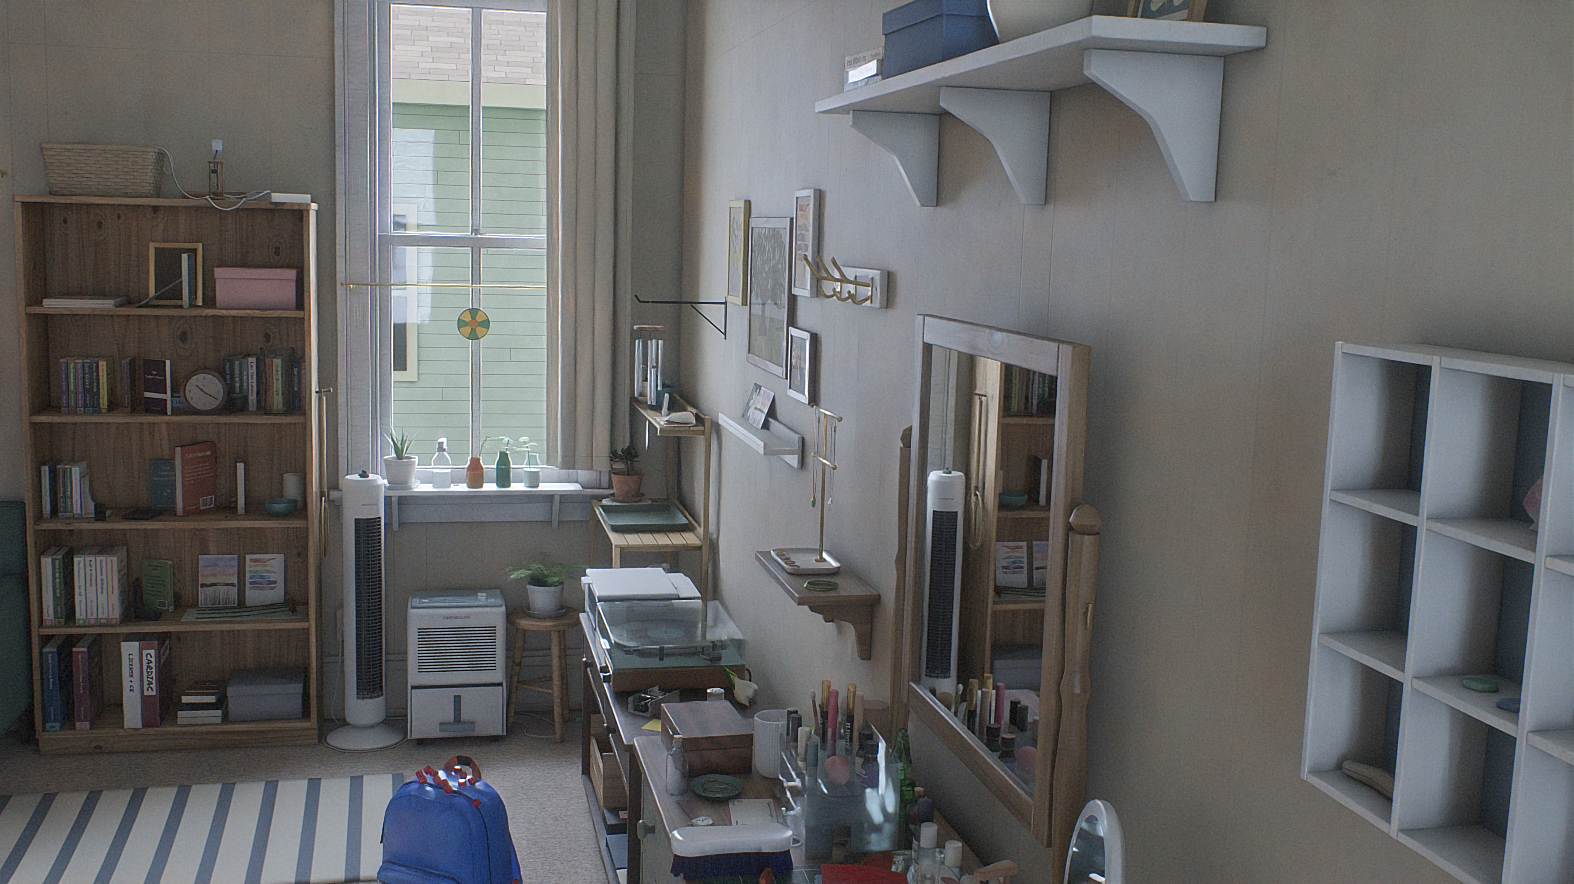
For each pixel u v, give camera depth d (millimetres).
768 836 2305
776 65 3960
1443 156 1323
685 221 5437
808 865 2356
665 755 2826
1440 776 1254
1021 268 2291
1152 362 1869
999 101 2160
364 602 5206
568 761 5118
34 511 4888
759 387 4165
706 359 5011
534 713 5606
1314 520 1522
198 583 5288
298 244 5200
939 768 2672
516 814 4646
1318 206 1513
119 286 5095
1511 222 1238
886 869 2285
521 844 4424
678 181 5482
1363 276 1440
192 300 4994
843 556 3309
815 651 3558
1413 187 1364
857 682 3199
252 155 5158
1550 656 1096
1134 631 1919
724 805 2590
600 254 5278
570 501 5538
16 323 5072
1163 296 1840
